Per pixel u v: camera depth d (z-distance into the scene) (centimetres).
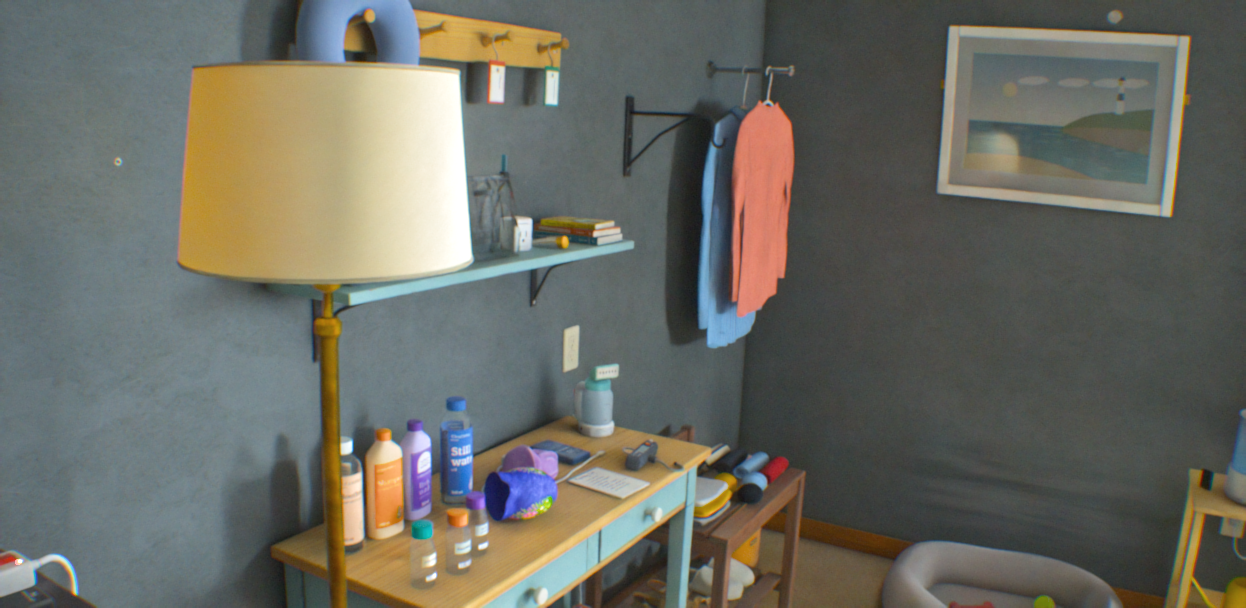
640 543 305.3
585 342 258.3
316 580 165.8
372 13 161.0
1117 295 293.0
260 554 166.5
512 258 193.8
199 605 155.2
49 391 127.1
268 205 91.9
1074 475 307.6
